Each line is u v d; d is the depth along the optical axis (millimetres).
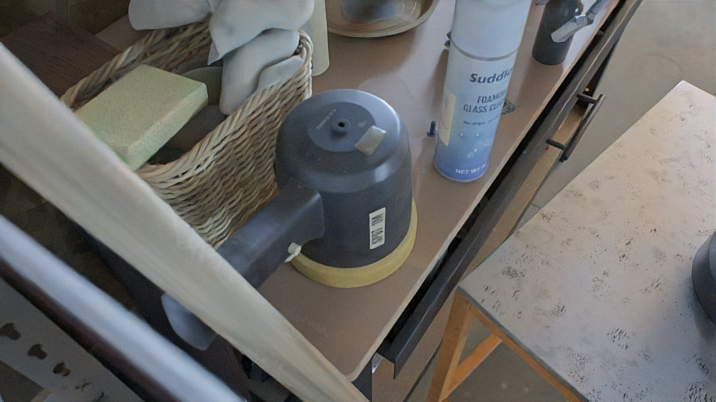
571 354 672
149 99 477
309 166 459
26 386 444
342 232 500
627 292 719
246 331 368
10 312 375
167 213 305
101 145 271
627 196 808
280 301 561
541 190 1684
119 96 477
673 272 735
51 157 247
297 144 471
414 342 710
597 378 654
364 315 551
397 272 579
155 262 304
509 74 530
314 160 461
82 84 516
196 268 322
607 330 689
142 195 288
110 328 148
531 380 1347
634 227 777
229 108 510
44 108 242
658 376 655
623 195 810
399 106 722
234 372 862
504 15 463
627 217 787
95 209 270
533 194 1440
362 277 552
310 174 459
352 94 506
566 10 693
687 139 871
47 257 168
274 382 1154
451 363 918
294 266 585
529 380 1347
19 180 896
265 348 387
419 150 677
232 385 937
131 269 800
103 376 496
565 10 693
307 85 574
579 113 1595
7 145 237
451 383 1143
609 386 649
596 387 648
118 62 535
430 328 1218
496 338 1198
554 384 684
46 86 643
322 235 507
